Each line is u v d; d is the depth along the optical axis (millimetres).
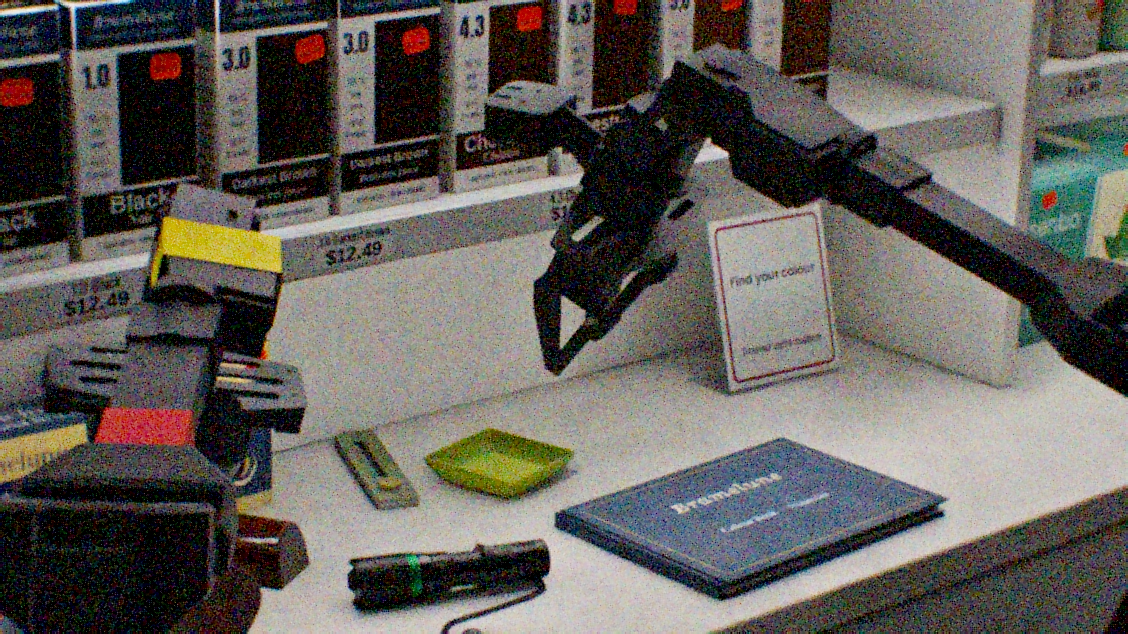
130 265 1497
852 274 2179
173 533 1031
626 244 1411
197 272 1255
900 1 2073
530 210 1693
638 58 1758
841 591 1663
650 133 1380
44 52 1442
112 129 1485
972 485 1849
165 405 1161
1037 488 1846
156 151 1509
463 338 1974
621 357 2098
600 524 1723
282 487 1811
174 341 1211
